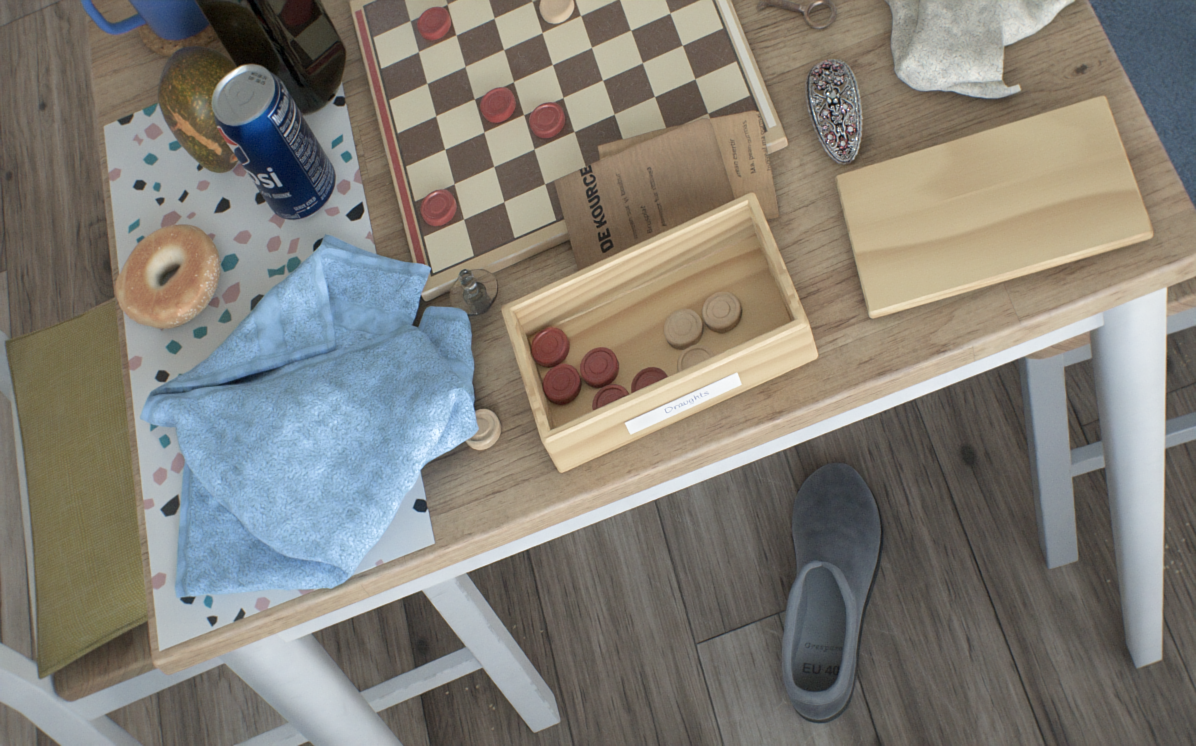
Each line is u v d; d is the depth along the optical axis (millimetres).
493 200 1389
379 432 1289
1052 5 1332
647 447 1264
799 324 1224
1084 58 1318
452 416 1277
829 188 1324
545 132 1398
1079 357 1598
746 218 1296
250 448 1298
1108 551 1914
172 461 1368
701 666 1979
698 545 2047
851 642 1888
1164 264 1222
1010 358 1321
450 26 1487
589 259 1342
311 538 1262
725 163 1341
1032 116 1306
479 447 1296
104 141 1548
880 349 1250
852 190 1300
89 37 1615
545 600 2067
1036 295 1237
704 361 1231
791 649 1926
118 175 1523
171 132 1530
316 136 1483
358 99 1492
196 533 1321
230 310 1421
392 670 2077
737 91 1375
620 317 1311
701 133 1341
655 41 1420
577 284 1295
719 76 1387
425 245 1387
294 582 1276
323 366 1338
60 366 1769
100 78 1586
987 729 1861
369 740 1531
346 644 2110
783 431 1258
